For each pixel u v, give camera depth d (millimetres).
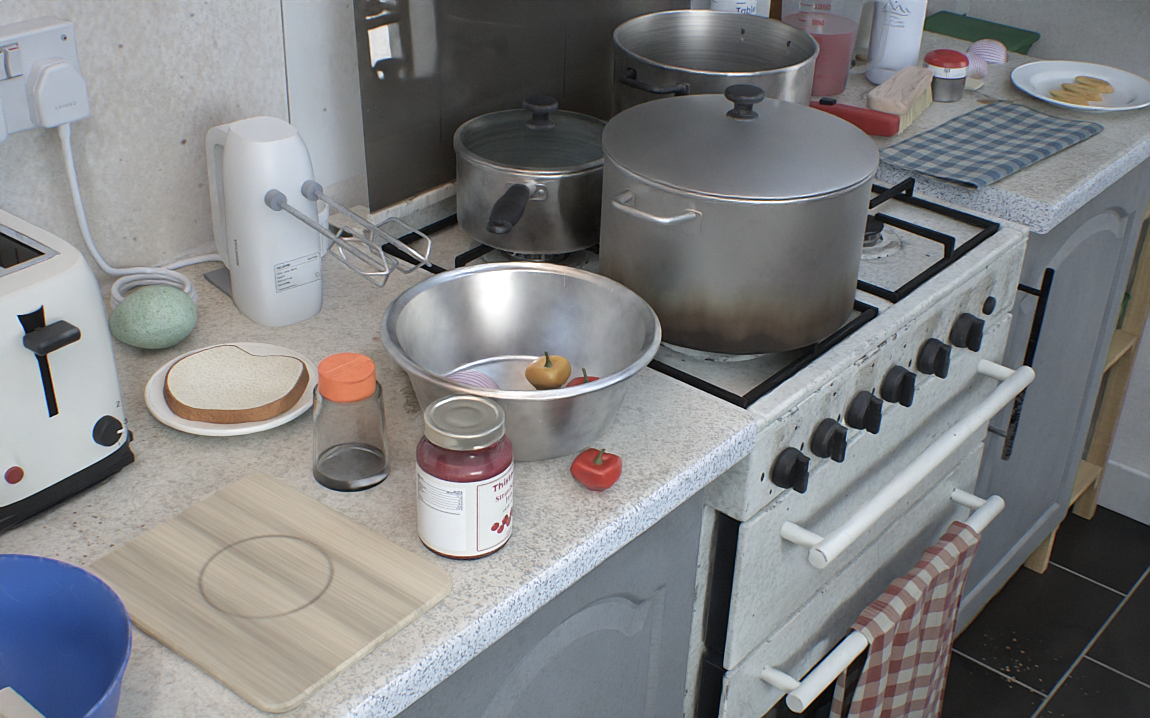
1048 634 2400
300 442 1195
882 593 1617
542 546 1084
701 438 1221
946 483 1773
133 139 1380
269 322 1359
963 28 2406
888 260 1626
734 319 1318
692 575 1345
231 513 1093
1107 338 2225
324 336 1352
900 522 1688
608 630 1252
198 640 968
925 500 1732
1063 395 2146
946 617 1712
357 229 1557
